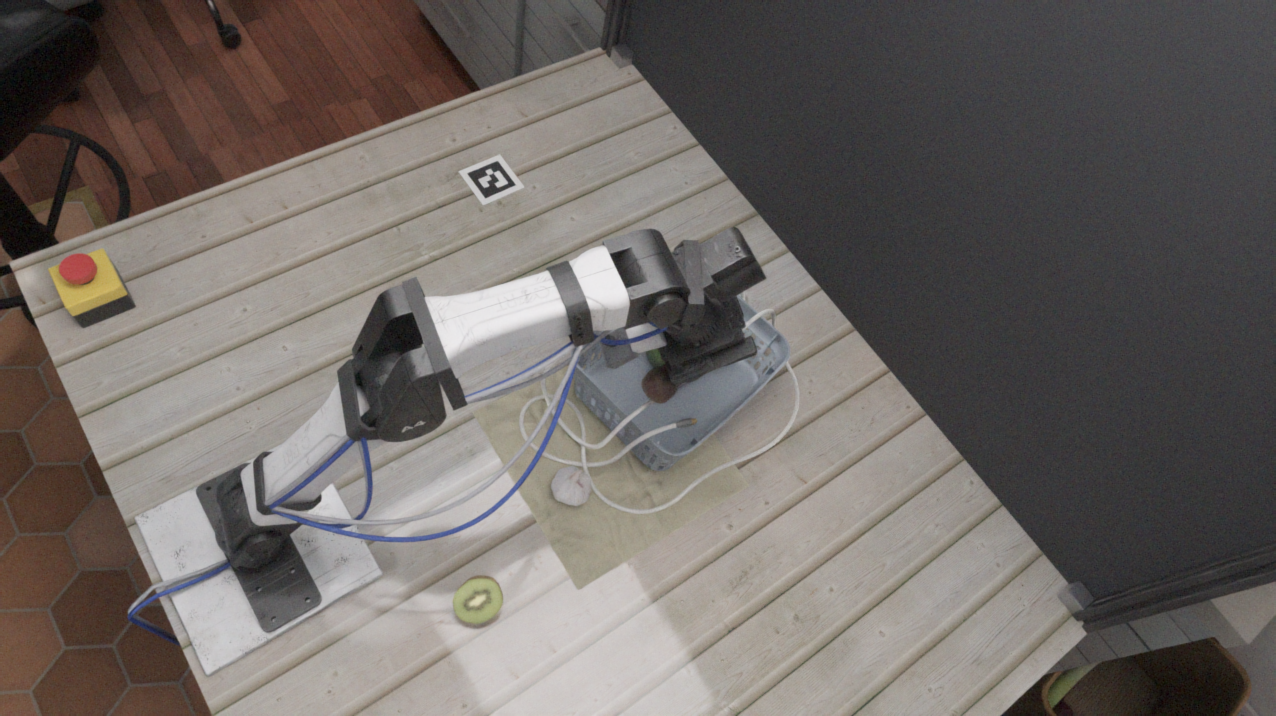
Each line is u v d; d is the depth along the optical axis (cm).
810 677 102.9
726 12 119.9
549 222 128.1
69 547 166.7
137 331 109.3
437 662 96.8
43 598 161.7
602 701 97.7
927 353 117.1
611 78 144.2
